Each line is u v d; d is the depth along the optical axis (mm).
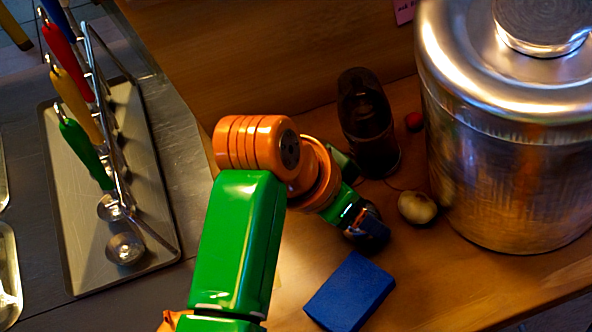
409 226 683
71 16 696
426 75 469
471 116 453
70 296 699
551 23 454
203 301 381
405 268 661
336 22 649
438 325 632
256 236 395
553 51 459
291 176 431
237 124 410
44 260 735
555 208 558
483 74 442
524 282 650
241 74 660
